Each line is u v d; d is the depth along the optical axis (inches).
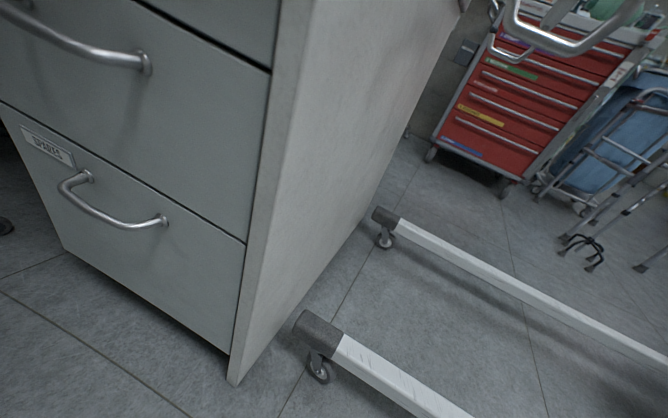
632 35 53.33
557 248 61.58
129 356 20.47
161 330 22.37
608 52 54.25
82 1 9.85
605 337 32.96
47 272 23.20
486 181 83.19
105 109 12.04
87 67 11.26
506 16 10.22
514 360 32.46
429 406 18.97
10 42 12.28
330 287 31.50
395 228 37.05
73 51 8.92
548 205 84.38
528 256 54.09
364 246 39.42
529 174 68.48
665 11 186.09
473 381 28.42
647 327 47.93
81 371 19.14
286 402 21.37
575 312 33.81
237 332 16.67
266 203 10.63
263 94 8.72
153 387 19.55
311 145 10.84
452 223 54.34
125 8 9.29
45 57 11.92
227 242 13.15
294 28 7.26
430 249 36.44
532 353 34.32
